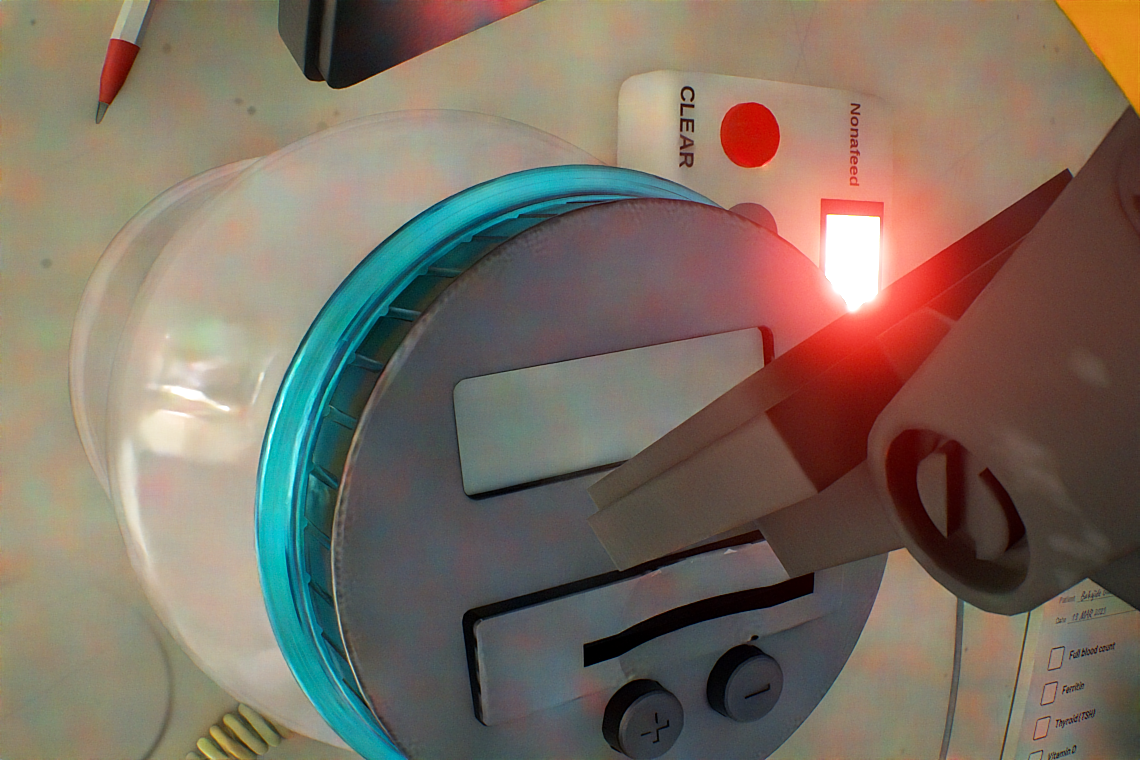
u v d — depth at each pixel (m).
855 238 0.354
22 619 0.276
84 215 0.275
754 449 0.062
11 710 0.276
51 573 0.279
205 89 0.286
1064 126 0.445
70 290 0.275
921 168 0.407
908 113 0.401
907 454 0.058
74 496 0.281
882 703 0.429
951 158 0.414
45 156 0.268
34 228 0.269
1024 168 0.435
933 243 0.413
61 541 0.280
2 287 0.266
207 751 0.292
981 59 0.417
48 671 0.281
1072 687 0.478
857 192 0.354
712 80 0.326
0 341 0.268
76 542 0.282
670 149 0.321
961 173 0.417
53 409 0.276
